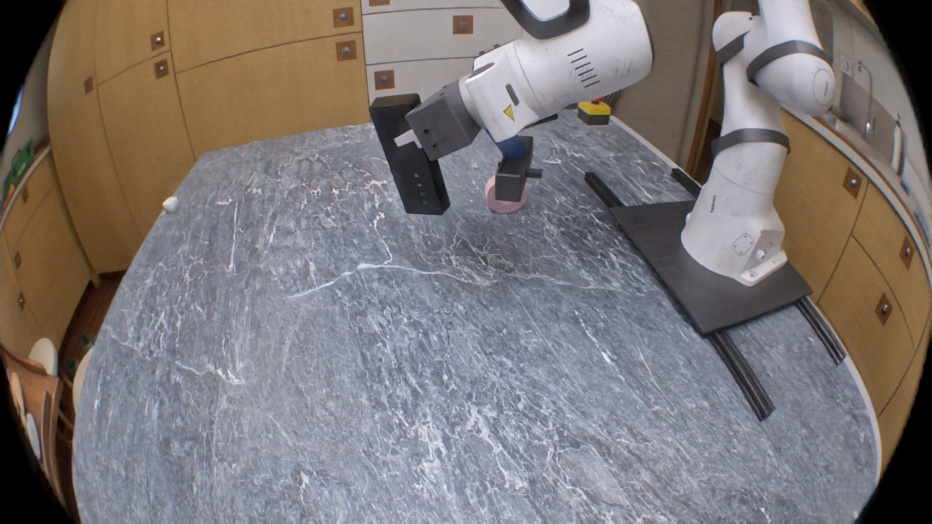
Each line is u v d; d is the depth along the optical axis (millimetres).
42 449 180
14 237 708
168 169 1317
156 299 541
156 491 297
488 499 342
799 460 312
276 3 1055
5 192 614
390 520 323
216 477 334
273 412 409
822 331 448
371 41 1211
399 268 604
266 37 1121
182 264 612
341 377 453
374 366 467
